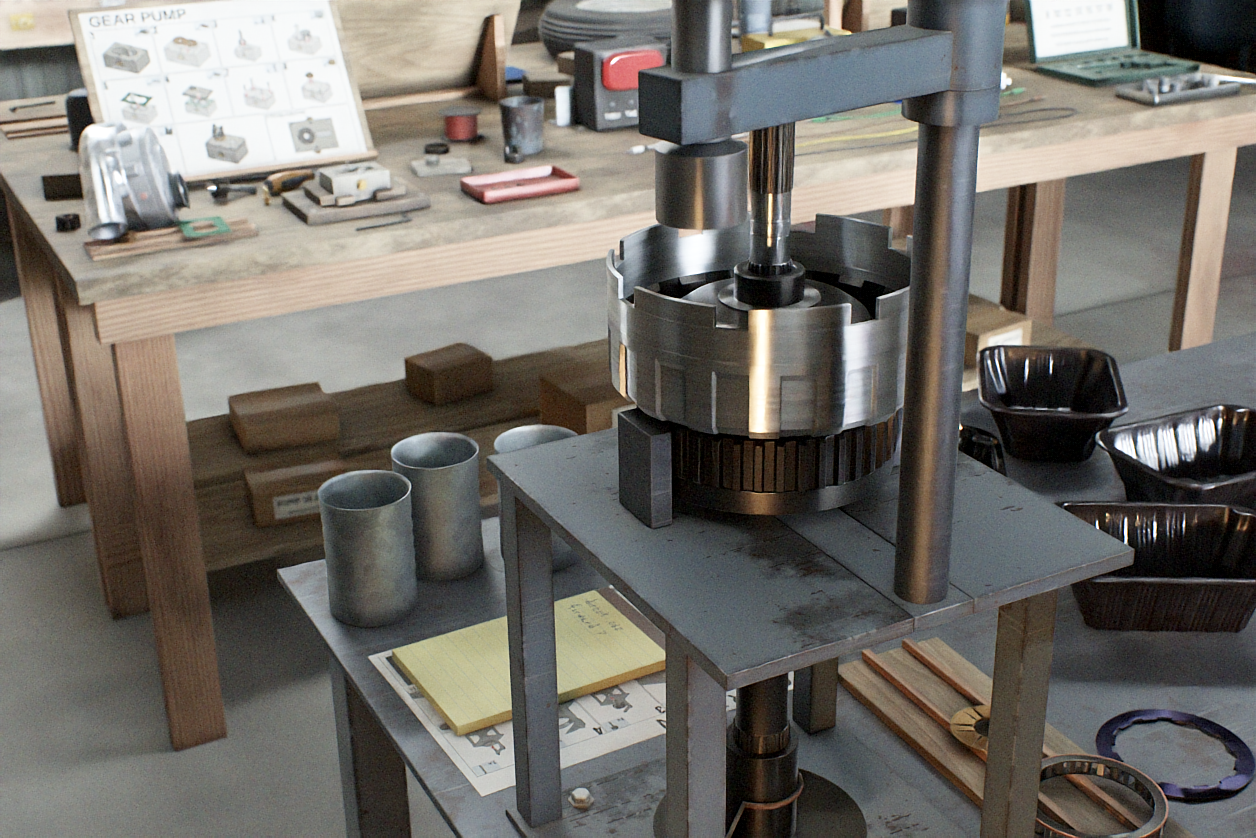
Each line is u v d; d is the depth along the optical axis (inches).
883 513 36.50
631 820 43.23
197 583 101.91
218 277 91.38
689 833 34.01
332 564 52.90
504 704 48.24
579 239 104.65
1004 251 155.37
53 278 113.10
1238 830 42.76
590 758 46.23
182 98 106.25
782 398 33.43
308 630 119.30
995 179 119.39
